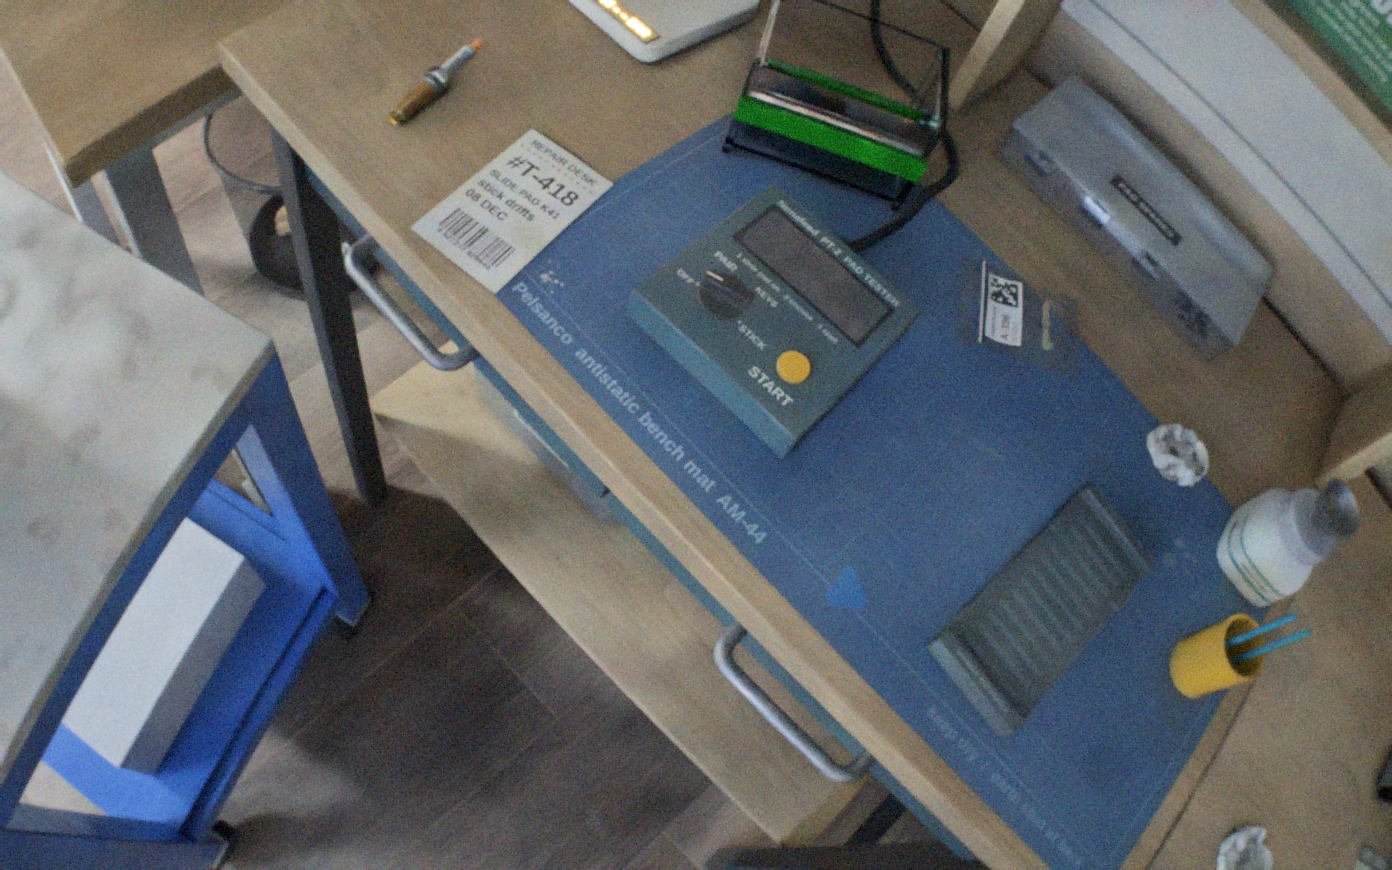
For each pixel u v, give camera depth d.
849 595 0.424
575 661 1.159
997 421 0.481
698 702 0.948
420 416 1.024
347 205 0.486
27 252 0.514
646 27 0.537
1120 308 0.538
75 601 0.435
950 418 0.476
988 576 0.441
